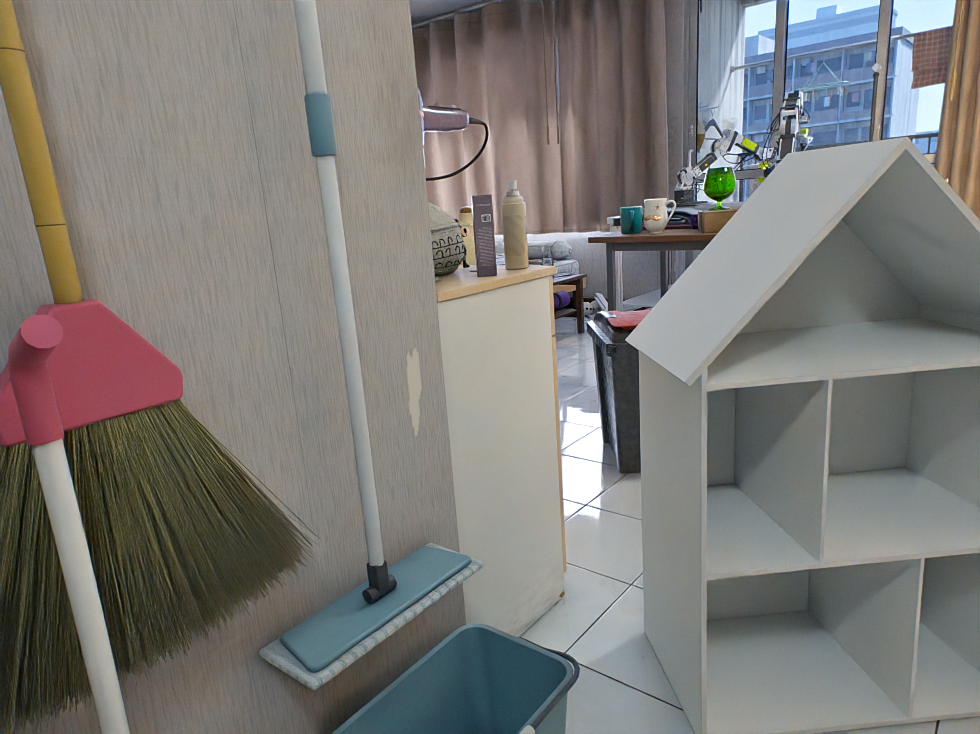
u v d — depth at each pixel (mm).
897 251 1170
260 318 841
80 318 620
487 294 1218
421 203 1039
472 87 5276
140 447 678
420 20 5612
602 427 2440
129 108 701
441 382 1115
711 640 1349
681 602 1143
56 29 646
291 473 901
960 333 1144
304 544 859
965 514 1165
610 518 1894
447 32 5337
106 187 691
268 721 913
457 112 1289
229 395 819
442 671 1092
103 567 652
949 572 1272
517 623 1403
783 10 3967
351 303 863
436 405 1111
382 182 974
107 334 639
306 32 777
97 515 651
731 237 1156
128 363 656
